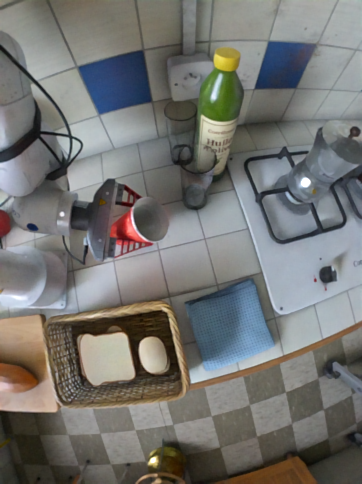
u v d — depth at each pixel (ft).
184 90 1.137
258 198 1.421
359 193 1.510
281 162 1.582
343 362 3.743
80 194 1.555
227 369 1.247
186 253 1.435
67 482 2.935
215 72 0.758
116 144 1.597
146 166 1.605
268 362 1.250
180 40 0.895
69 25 0.672
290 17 0.802
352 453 2.988
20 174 0.696
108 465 3.241
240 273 1.399
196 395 3.681
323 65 1.130
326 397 3.566
